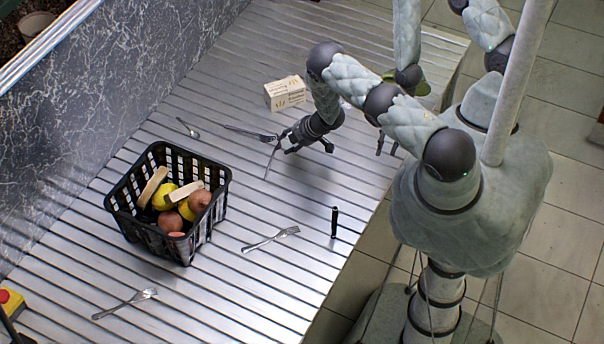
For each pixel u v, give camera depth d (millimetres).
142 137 2449
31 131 1985
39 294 2086
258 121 2490
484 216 1800
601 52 3905
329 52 1787
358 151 2404
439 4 4163
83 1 1966
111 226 2227
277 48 2721
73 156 2200
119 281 2113
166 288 2106
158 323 2024
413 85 2066
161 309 2051
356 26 2790
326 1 2888
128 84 2324
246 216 2246
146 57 2361
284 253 2162
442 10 4130
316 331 2911
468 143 1640
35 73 1915
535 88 3742
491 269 1916
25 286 2100
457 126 1930
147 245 2151
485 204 1801
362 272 3077
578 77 3789
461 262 1927
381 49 2709
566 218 3240
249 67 2655
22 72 1825
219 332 2019
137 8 2218
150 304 2061
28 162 2021
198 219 2016
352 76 1753
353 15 2830
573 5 4148
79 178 2270
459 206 1786
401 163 2373
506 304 2979
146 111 2482
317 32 2770
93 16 2044
